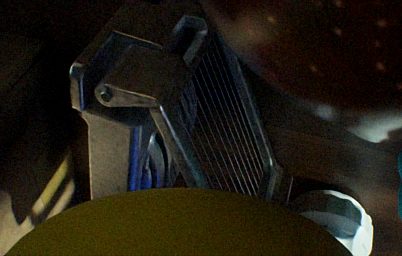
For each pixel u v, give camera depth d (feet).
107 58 0.580
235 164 0.937
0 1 0.833
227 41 0.210
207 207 0.230
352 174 0.854
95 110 0.563
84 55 0.530
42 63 0.858
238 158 0.922
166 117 0.520
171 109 0.529
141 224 0.209
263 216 0.231
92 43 0.547
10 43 0.852
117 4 0.759
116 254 0.184
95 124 0.575
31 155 0.902
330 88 0.169
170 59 0.554
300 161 0.874
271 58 0.180
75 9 0.793
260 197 0.824
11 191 0.856
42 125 0.918
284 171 0.888
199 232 0.202
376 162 0.815
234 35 0.194
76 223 0.224
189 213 0.221
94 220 0.221
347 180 0.869
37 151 0.923
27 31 0.865
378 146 0.789
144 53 0.559
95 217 0.225
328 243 0.230
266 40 0.171
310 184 0.908
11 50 0.835
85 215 0.232
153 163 0.655
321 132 0.810
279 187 0.859
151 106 0.512
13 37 0.870
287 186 0.863
